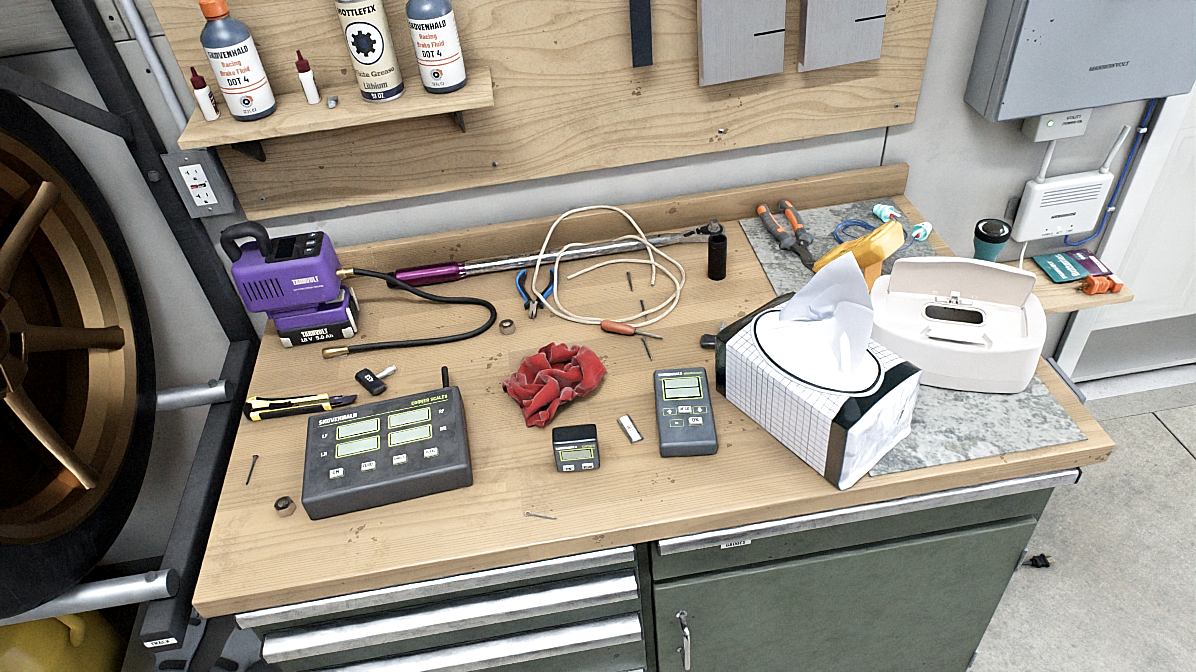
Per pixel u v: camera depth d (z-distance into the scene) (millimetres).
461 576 1023
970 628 1392
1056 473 1065
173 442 1714
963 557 1227
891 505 1052
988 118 1374
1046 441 1046
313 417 1136
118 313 1265
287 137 1286
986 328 1099
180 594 1110
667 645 1274
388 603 1084
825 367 1010
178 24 1153
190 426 1691
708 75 1287
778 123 1398
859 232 1430
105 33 1149
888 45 1332
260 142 1285
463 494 1066
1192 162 1781
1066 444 1043
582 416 1154
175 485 1800
